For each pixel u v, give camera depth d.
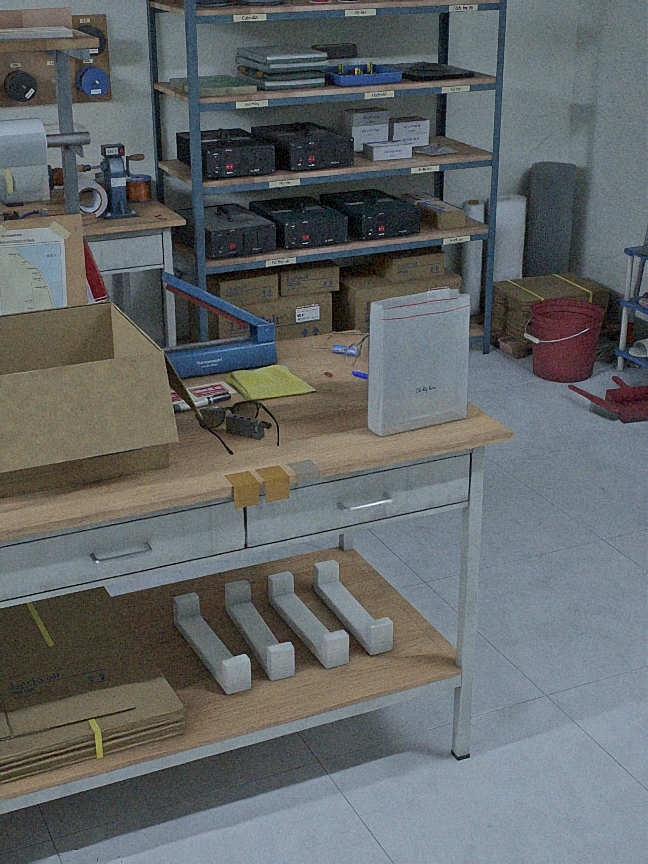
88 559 2.308
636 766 2.864
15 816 2.713
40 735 2.475
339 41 5.073
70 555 2.290
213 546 2.410
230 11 4.388
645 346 5.038
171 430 2.313
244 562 3.721
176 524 2.360
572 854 2.606
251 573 3.175
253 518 2.426
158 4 4.592
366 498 2.520
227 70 4.924
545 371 5.053
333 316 5.294
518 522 3.950
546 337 4.987
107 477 2.360
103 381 2.270
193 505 2.358
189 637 2.865
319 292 5.027
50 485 2.318
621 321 5.560
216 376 2.846
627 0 5.177
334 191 5.296
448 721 3.018
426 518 3.976
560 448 4.463
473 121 5.454
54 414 2.235
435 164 4.934
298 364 2.916
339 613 2.967
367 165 4.840
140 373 2.297
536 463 4.349
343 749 2.921
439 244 5.066
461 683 2.803
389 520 2.566
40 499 2.283
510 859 2.593
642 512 4.012
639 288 5.190
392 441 2.516
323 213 4.929
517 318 5.324
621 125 5.343
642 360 5.013
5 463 2.199
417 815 2.715
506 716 3.036
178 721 2.573
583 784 2.807
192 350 2.833
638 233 5.359
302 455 2.456
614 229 5.501
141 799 2.763
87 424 2.256
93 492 2.309
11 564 2.248
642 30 5.125
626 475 4.261
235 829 2.675
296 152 4.697
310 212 4.944
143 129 4.867
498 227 5.484
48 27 2.517
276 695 2.700
